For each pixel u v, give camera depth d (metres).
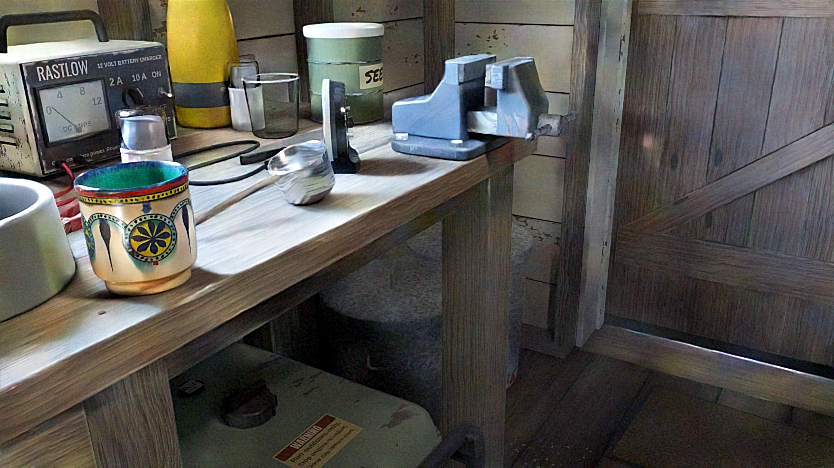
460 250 1.136
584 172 1.969
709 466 1.653
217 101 1.128
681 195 2.060
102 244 0.537
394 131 1.014
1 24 0.854
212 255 0.637
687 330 2.180
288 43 1.614
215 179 0.869
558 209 2.081
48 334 0.502
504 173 1.106
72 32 1.171
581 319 2.156
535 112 0.910
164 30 1.323
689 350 2.157
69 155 0.874
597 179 2.019
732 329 2.110
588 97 1.884
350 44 1.109
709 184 1.989
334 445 0.994
